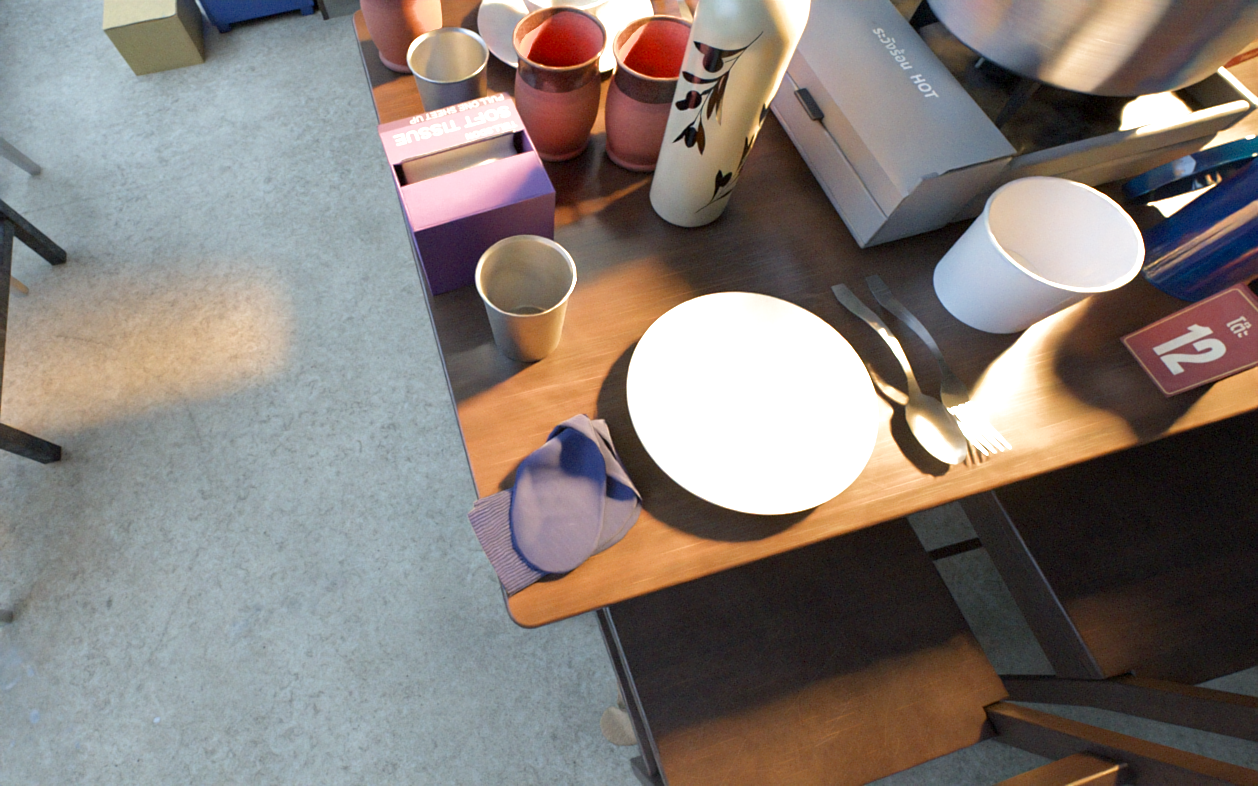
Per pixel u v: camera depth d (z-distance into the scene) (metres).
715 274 0.501
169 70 1.732
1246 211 0.417
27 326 1.393
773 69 0.376
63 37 1.804
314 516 1.194
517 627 1.100
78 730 1.053
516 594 0.403
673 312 0.464
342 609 1.122
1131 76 0.404
